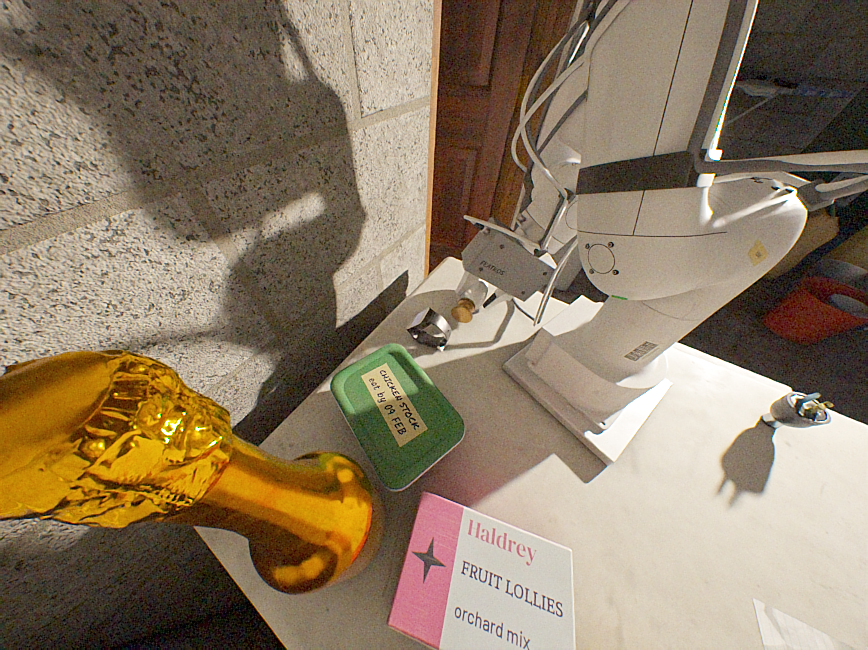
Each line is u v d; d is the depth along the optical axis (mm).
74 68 168
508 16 940
